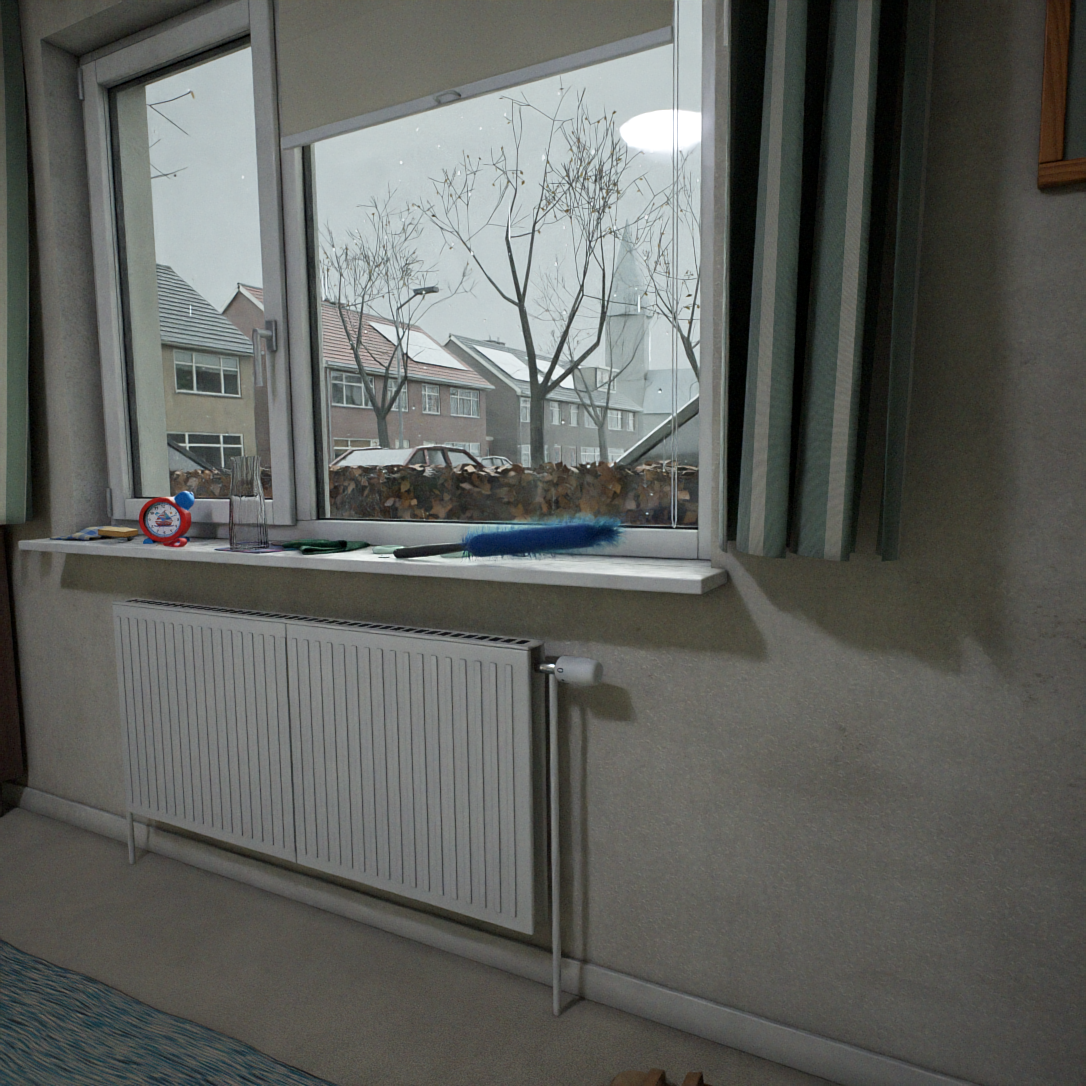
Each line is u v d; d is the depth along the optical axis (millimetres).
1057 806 1156
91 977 1630
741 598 1348
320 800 1724
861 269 1017
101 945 1758
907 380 1061
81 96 2148
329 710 1681
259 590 1902
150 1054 1413
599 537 1366
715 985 1438
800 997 1365
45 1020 1506
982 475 1161
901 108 1118
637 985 1501
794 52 1033
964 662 1195
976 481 1165
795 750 1329
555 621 1524
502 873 1511
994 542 1162
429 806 1580
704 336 1436
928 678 1221
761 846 1373
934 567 1202
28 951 1739
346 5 1690
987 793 1198
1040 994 1190
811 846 1332
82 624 2258
